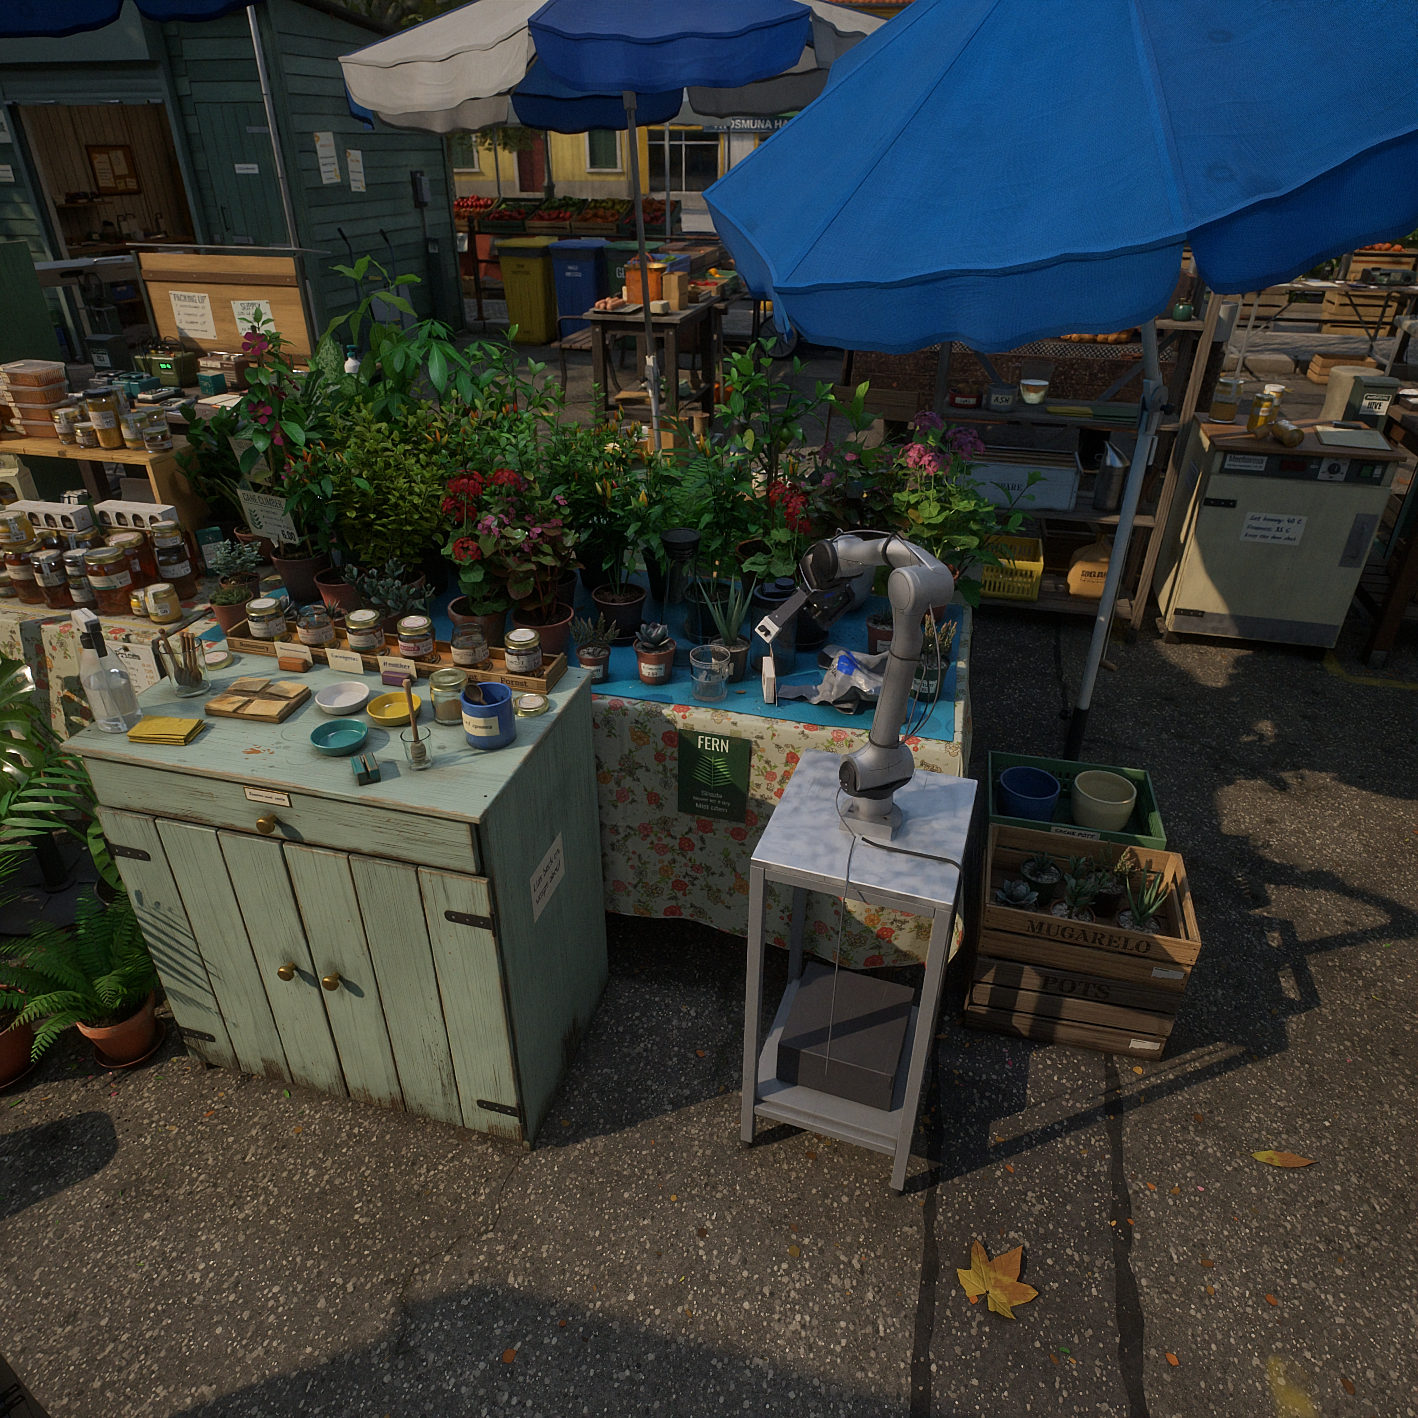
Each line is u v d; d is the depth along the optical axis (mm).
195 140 7534
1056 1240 1781
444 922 1638
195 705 1771
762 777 1981
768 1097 1867
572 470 2136
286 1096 2047
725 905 2156
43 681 2379
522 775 1640
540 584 2013
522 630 1838
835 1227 1802
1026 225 1491
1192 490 3740
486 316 10386
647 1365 1599
